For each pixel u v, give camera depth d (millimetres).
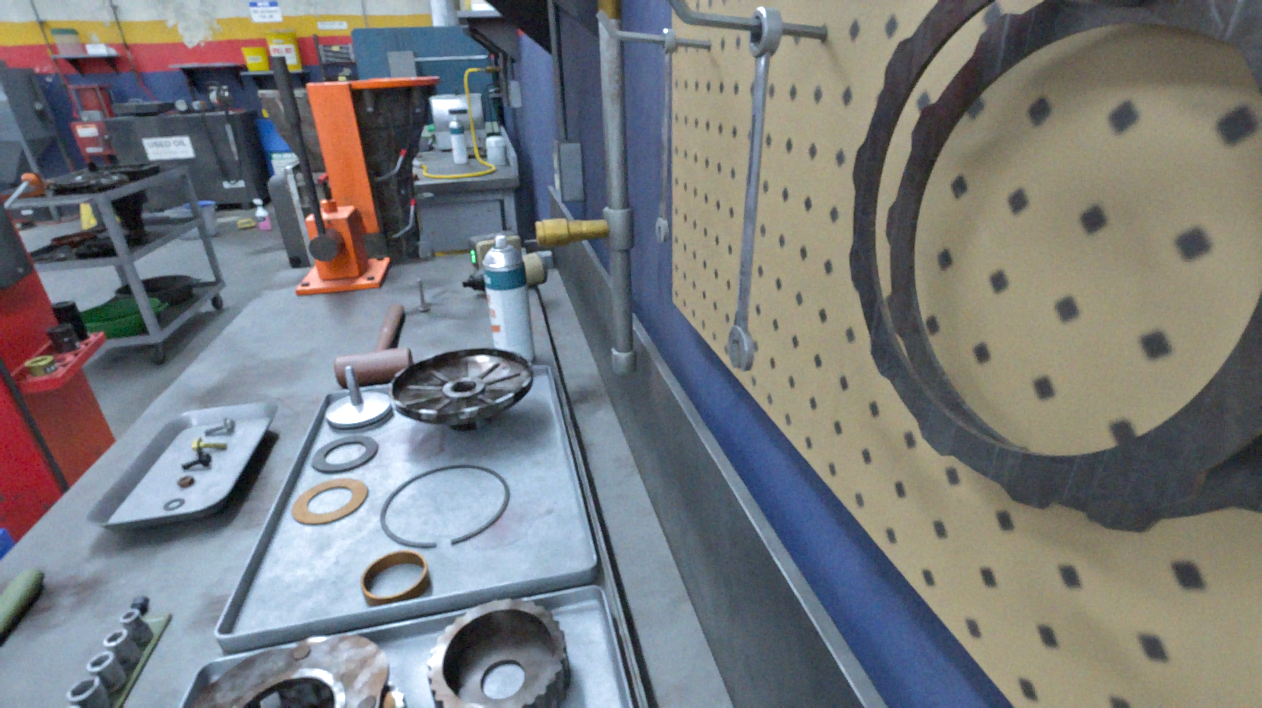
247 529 664
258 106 6953
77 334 1936
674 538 651
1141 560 158
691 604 607
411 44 4787
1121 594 164
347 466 750
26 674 510
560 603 545
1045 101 168
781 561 380
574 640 518
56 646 534
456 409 781
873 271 210
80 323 1939
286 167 1647
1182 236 139
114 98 6635
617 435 888
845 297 280
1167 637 154
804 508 400
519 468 743
